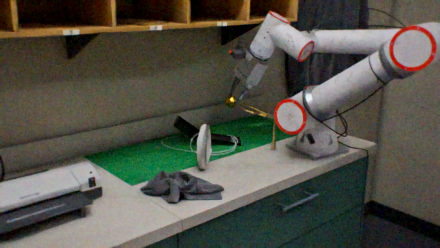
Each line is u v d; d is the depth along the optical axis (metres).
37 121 1.473
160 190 1.268
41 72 1.449
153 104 1.755
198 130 1.739
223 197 1.280
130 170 1.455
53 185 1.183
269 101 2.197
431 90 2.670
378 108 2.897
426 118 2.719
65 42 1.480
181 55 1.795
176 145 1.690
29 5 1.378
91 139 1.595
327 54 2.250
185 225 1.170
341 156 1.604
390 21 2.770
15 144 1.443
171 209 1.208
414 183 2.846
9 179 1.294
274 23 1.516
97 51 1.559
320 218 1.627
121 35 1.606
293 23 2.116
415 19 2.669
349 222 1.771
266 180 1.397
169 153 1.607
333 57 2.290
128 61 1.645
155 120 1.758
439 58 1.231
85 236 1.075
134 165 1.497
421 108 2.731
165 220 1.151
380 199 3.042
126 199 1.261
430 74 2.658
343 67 2.359
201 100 1.911
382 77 1.287
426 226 2.838
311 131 1.600
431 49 1.172
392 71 1.252
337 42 1.496
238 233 1.347
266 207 1.410
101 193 1.260
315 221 1.610
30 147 1.460
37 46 1.425
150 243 1.106
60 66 1.485
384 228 2.932
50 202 1.161
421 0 2.627
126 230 1.102
